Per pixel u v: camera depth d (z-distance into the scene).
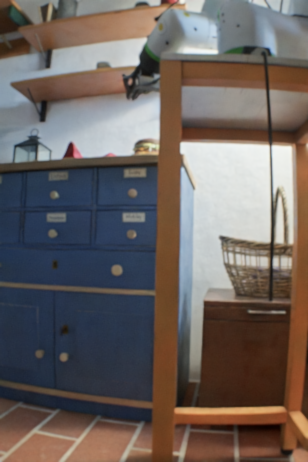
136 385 1.072
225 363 1.014
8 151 1.692
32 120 1.673
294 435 0.846
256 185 1.457
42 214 1.155
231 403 1.004
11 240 1.174
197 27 0.821
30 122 1.675
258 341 0.998
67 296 1.126
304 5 0.717
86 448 0.893
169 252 0.553
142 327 1.072
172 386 0.545
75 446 0.902
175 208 0.555
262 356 0.994
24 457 0.814
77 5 1.547
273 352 0.988
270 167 0.521
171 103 0.561
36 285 1.149
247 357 1.002
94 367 1.096
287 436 0.847
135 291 1.084
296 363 0.854
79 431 0.991
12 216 1.177
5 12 1.541
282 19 0.698
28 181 1.170
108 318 1.093
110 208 1.109
